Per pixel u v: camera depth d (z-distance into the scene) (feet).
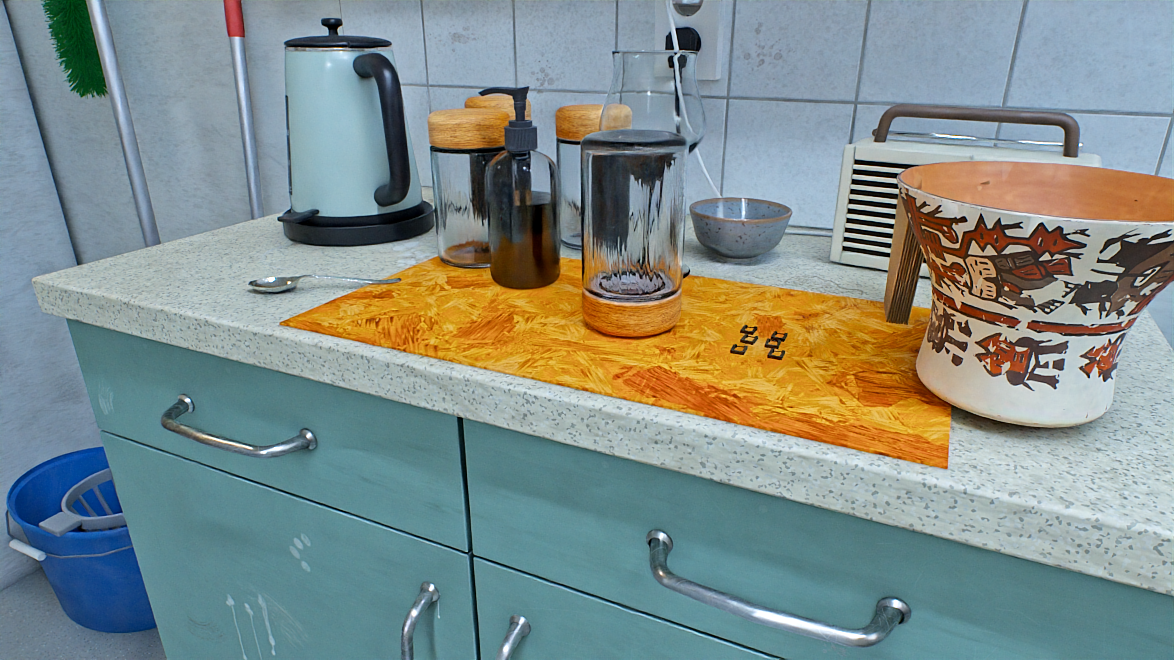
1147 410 1.593
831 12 2.739
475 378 1.739
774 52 2.872
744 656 1.768
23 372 5.144
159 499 2.691
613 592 1.878
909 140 2.521
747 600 1.705
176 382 2.382
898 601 1.528
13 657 4.703
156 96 4.459
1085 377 1.410
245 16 3.950
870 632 1.468
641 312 1.883
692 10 2.941
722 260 2.621
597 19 3.124
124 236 5.083
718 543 1.683
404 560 2.200
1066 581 1.371
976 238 1.323
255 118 4.178
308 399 2.127
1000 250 1.303
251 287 2.258
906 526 1.399
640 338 1.936
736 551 1.669
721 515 1.652
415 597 2.241
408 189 2.664
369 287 2.311
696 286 2.330
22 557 5.347
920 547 1.473
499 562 2.024
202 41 4.144
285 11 3.825
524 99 2.147
